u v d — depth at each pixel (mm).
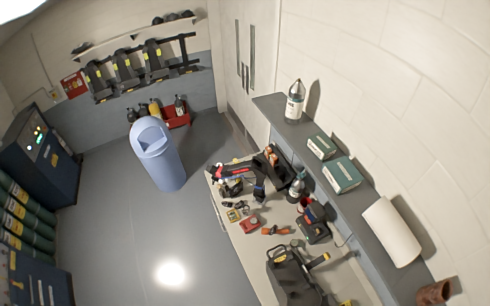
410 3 308
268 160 1589
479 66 185
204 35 2484
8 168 1149
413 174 540
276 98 1226
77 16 1394
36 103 1754
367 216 612
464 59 228
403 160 576
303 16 800
